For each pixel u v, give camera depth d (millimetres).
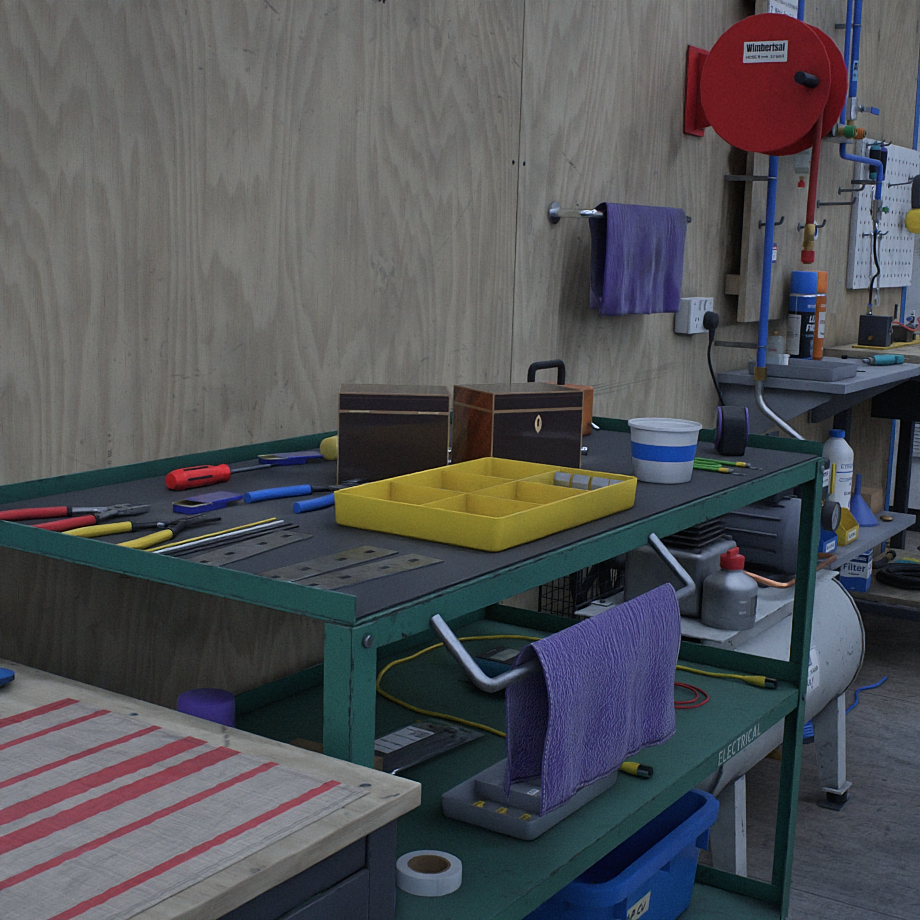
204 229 1742
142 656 1737
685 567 2425
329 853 934
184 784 1001
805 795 2942
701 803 2083
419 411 1616
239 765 1041
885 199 4125
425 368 2190
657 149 2793
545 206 2445
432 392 1633
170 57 1659
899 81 4117
